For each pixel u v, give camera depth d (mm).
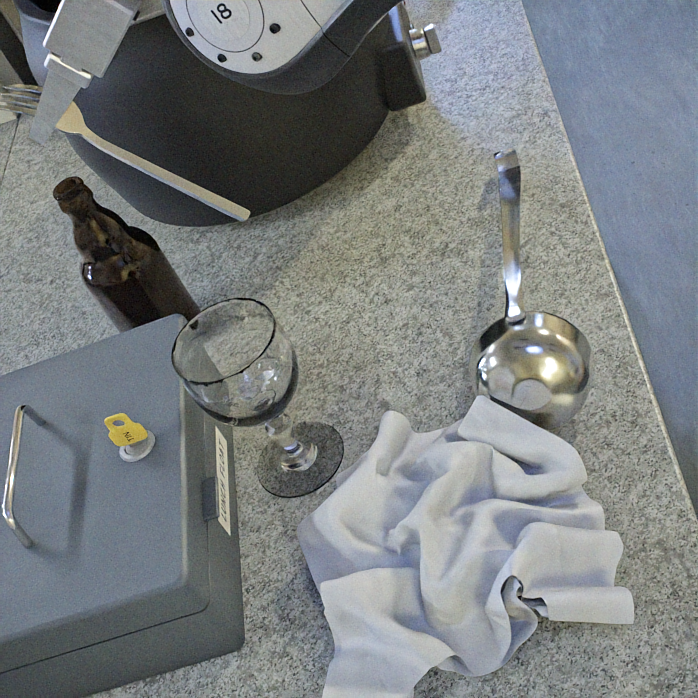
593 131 2362
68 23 595
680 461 1747
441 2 1177
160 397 773
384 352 857
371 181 1009
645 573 658
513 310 725
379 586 664
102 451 757
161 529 691
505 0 1136
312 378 865
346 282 927
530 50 1061
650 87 2395
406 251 927
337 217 991
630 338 781
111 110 911
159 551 679
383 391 830
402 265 917
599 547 638
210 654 716
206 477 754
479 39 1104
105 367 817
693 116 2283
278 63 448
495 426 711
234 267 994
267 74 454
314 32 436
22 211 1189
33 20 907
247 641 723
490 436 710
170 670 724
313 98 925
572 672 632
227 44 445
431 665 643
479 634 666
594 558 639
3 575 711
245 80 463
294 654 704
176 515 694
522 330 709
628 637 635
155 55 870
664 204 2141
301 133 937
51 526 726
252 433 848
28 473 768
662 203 2145
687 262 2021
